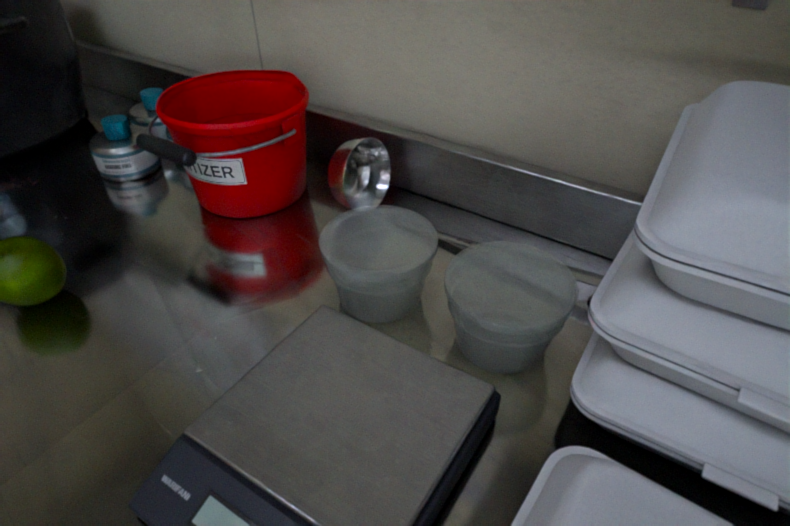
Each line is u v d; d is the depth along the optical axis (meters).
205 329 0.521
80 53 0.999
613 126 0.564
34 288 0.512
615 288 0.366
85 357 0.493
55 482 0.397
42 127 0.790
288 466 0.364
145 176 0.757
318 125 0.754
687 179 0.304
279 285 0.573
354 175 0.700
